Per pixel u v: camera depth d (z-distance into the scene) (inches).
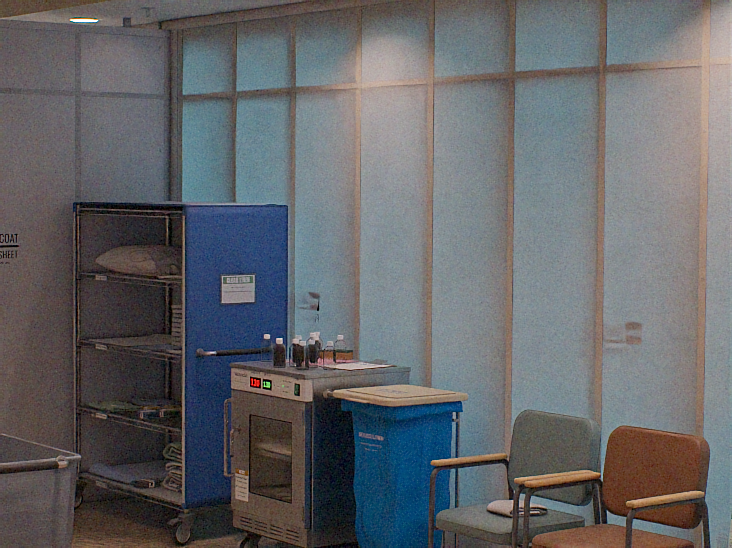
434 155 335.34
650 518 280.58
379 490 317.48
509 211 318.43
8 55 388.48
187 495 357.33
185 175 408.65
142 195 409.85
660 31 287.86
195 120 404.52
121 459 403.12
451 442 333.42
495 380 322.79
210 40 398.56
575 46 303.86
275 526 335.17
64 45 396.37
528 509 278.93
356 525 323.59
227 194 394.34
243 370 340.84
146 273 380.33
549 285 310.65
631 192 294.00
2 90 387.91
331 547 329.92
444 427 319.28
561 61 306.74
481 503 326.83
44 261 395.83
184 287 355.24
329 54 361.90
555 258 309.23
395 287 346.09
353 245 356.81
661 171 288.45
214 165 398.47
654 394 290.94
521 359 316.94
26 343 394.11
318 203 366.31
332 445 328.54
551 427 301.55
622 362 296.63
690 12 282.51
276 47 377.35
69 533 276.28
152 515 389.00
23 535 271.40
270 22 378.93
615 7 295.91
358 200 354.93
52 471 273.34
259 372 336.35
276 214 367.05
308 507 326.02
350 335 358.39
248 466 340.27
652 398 291.32
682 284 285.31
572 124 304.93
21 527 271.08
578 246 304.47
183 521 356.59
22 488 270.57
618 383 297.51
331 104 361.74
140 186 409.44
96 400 394.03
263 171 382.61
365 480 320.50
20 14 401.61
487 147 323.02
